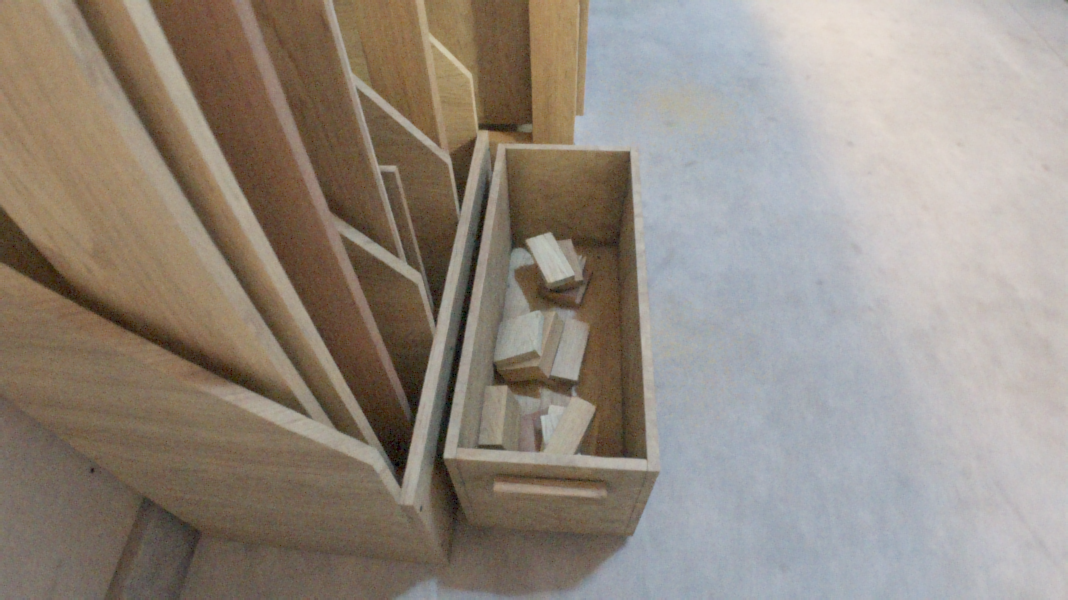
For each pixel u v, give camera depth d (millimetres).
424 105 870
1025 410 1013
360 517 726
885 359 1102
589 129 1597
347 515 725
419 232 989
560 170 1110
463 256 918
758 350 1129
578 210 1188
